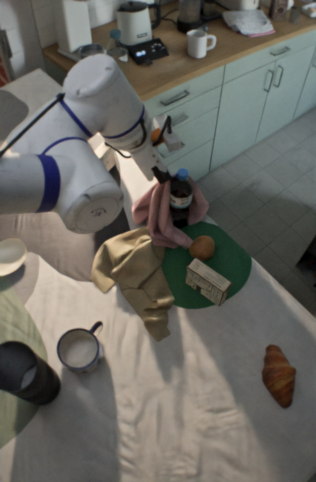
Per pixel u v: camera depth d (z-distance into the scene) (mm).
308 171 2355
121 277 960
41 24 1463
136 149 733
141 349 884
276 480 719
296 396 818
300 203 2221
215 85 1640
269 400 816
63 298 950
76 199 525
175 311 933
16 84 1416
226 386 836
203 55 1491
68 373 852
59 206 540
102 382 842
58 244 1031
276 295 952
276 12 1672
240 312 930
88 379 846
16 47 1464
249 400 818
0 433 771
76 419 797
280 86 2020
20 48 1481
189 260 1006
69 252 1018
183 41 1570
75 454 755
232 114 1913
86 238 1041
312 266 1970
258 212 2185
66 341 871
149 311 928
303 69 2046
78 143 582
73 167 544
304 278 1965
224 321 919
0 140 1247
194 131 1804
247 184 2291
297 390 825
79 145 579
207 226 1060
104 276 979
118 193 557
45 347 883
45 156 528
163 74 1431
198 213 1029
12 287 964
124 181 1142
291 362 861
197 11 1516
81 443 768
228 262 1002
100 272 981
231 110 1878
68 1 1279
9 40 1416
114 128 655
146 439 776
